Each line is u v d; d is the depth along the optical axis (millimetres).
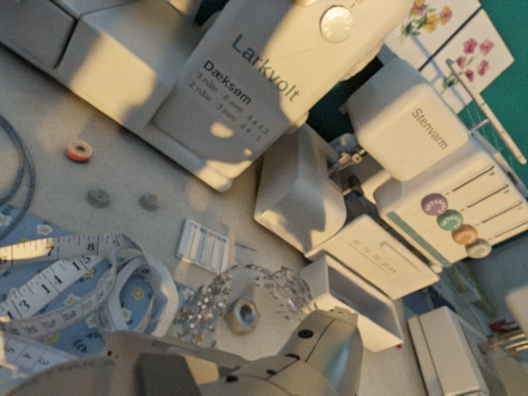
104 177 301
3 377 176
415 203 382
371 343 430
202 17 730
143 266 257
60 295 218
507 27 704
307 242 420
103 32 278
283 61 296
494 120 496
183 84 316
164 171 364
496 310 1045
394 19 270
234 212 411
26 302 198
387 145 366
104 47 284
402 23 667
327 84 310
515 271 1070
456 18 677
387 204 402
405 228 408
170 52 343
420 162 378
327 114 864
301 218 393
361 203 450
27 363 182
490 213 383
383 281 463
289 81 308
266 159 522
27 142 267
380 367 437
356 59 294
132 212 300
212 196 398
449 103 763
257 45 289
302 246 444
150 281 268
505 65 739
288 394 95
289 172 405
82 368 84
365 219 387
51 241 214
